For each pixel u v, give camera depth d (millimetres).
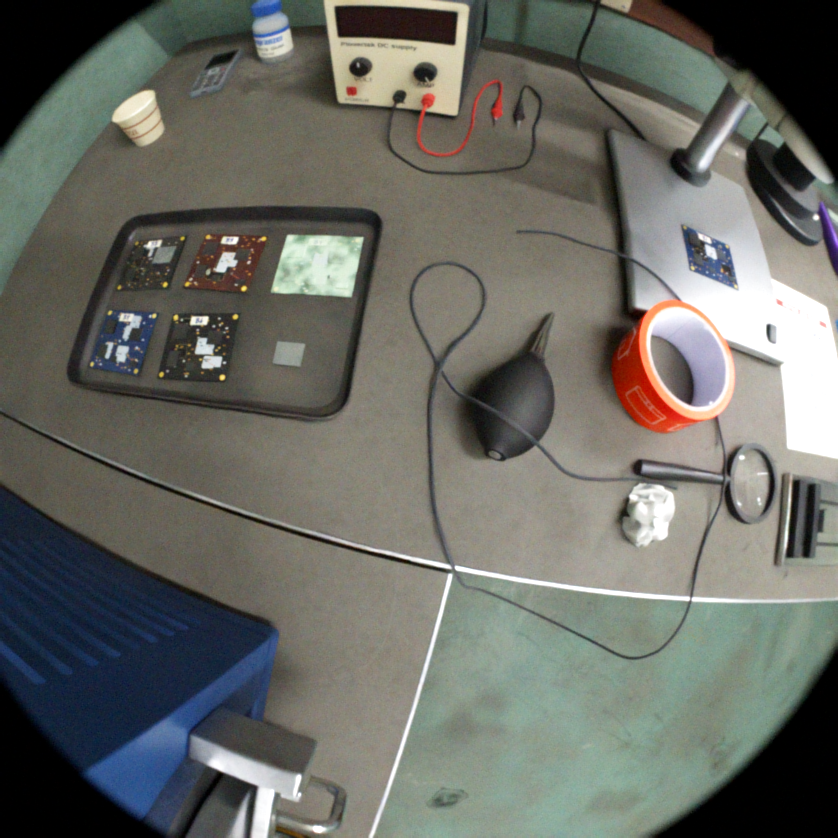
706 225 343
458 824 828
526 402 264
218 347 320
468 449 307
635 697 924
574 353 325
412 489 301
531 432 265
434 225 352
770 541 286
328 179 366
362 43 298
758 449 296
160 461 304
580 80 423
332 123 387
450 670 963
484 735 914
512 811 837
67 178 391
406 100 369
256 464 304
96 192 378
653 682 933
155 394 308
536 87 412
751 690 891
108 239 357
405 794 863
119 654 135
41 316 338
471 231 350
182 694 130
